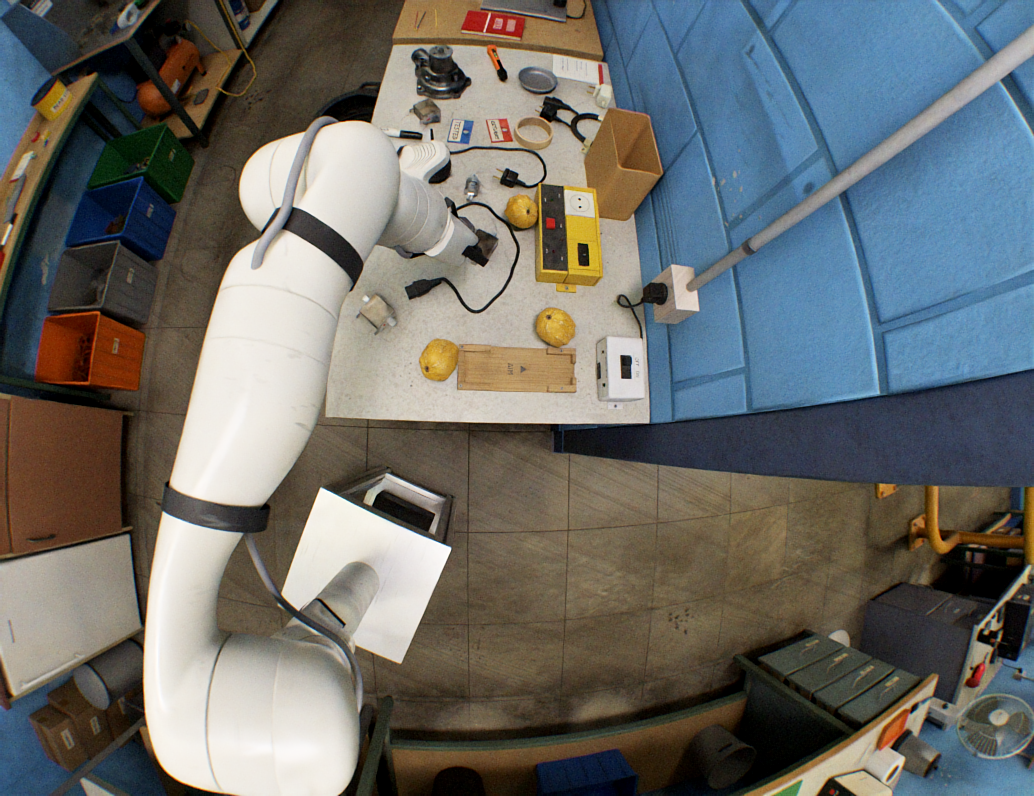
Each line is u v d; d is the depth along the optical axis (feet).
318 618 1.501
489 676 4.404
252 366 0.485
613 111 2.085
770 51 1.043
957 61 0.358
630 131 2.253
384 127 2.467
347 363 2.174
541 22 2.835
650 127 2.073
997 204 0.389
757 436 1.394
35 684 1.443
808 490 5.390
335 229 0.590
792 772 1.998
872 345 0.835
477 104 2.588
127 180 3.820
